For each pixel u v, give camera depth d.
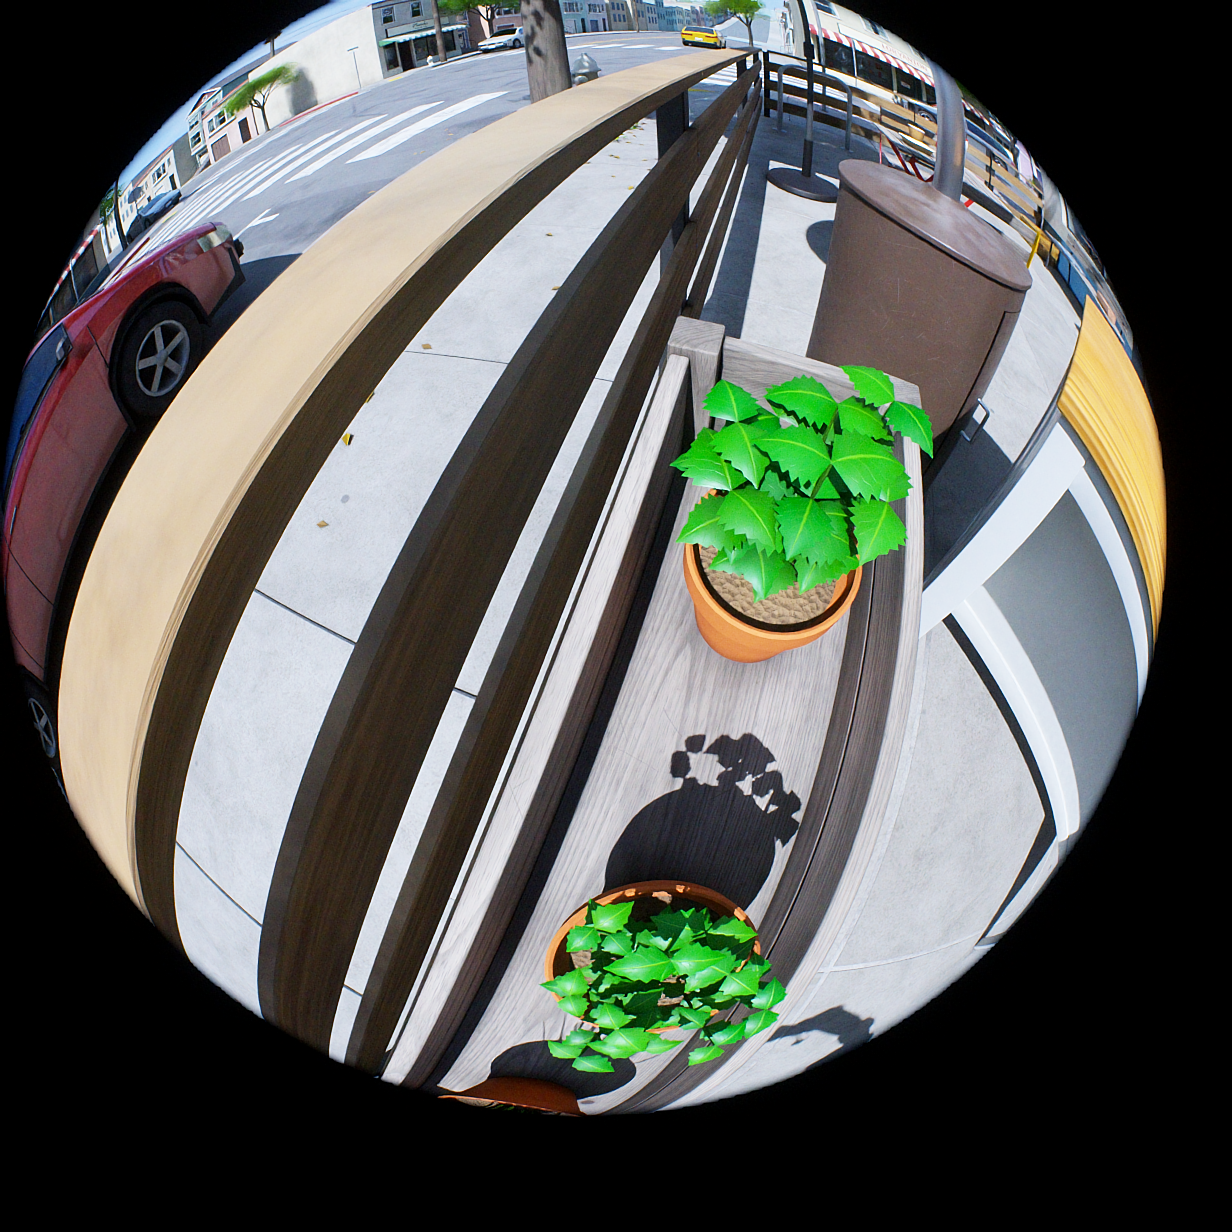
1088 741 0.438
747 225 1.955
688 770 0.481
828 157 2.686
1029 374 1.457
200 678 0.147
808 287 1.689
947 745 0.876
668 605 0.573
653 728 0.507
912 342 0.679
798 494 0.365
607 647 0.489
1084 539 0.452
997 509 0.383
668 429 0.506
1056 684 0.573
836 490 0.318
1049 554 0.551
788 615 0.435
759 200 2.117
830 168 2.525
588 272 0.486
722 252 1.823
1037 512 0.326
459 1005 0.290
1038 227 2.339
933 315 0.610
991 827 0.718
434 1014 0.231
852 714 0.429
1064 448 0.264
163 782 0.119
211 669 0.154
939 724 0.907
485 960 0.344
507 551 0.478
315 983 0.219
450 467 0.372
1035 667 0.638
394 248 0.231
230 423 0.177
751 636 0.405
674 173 0.704
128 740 0.108
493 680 0.556
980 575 0.440
